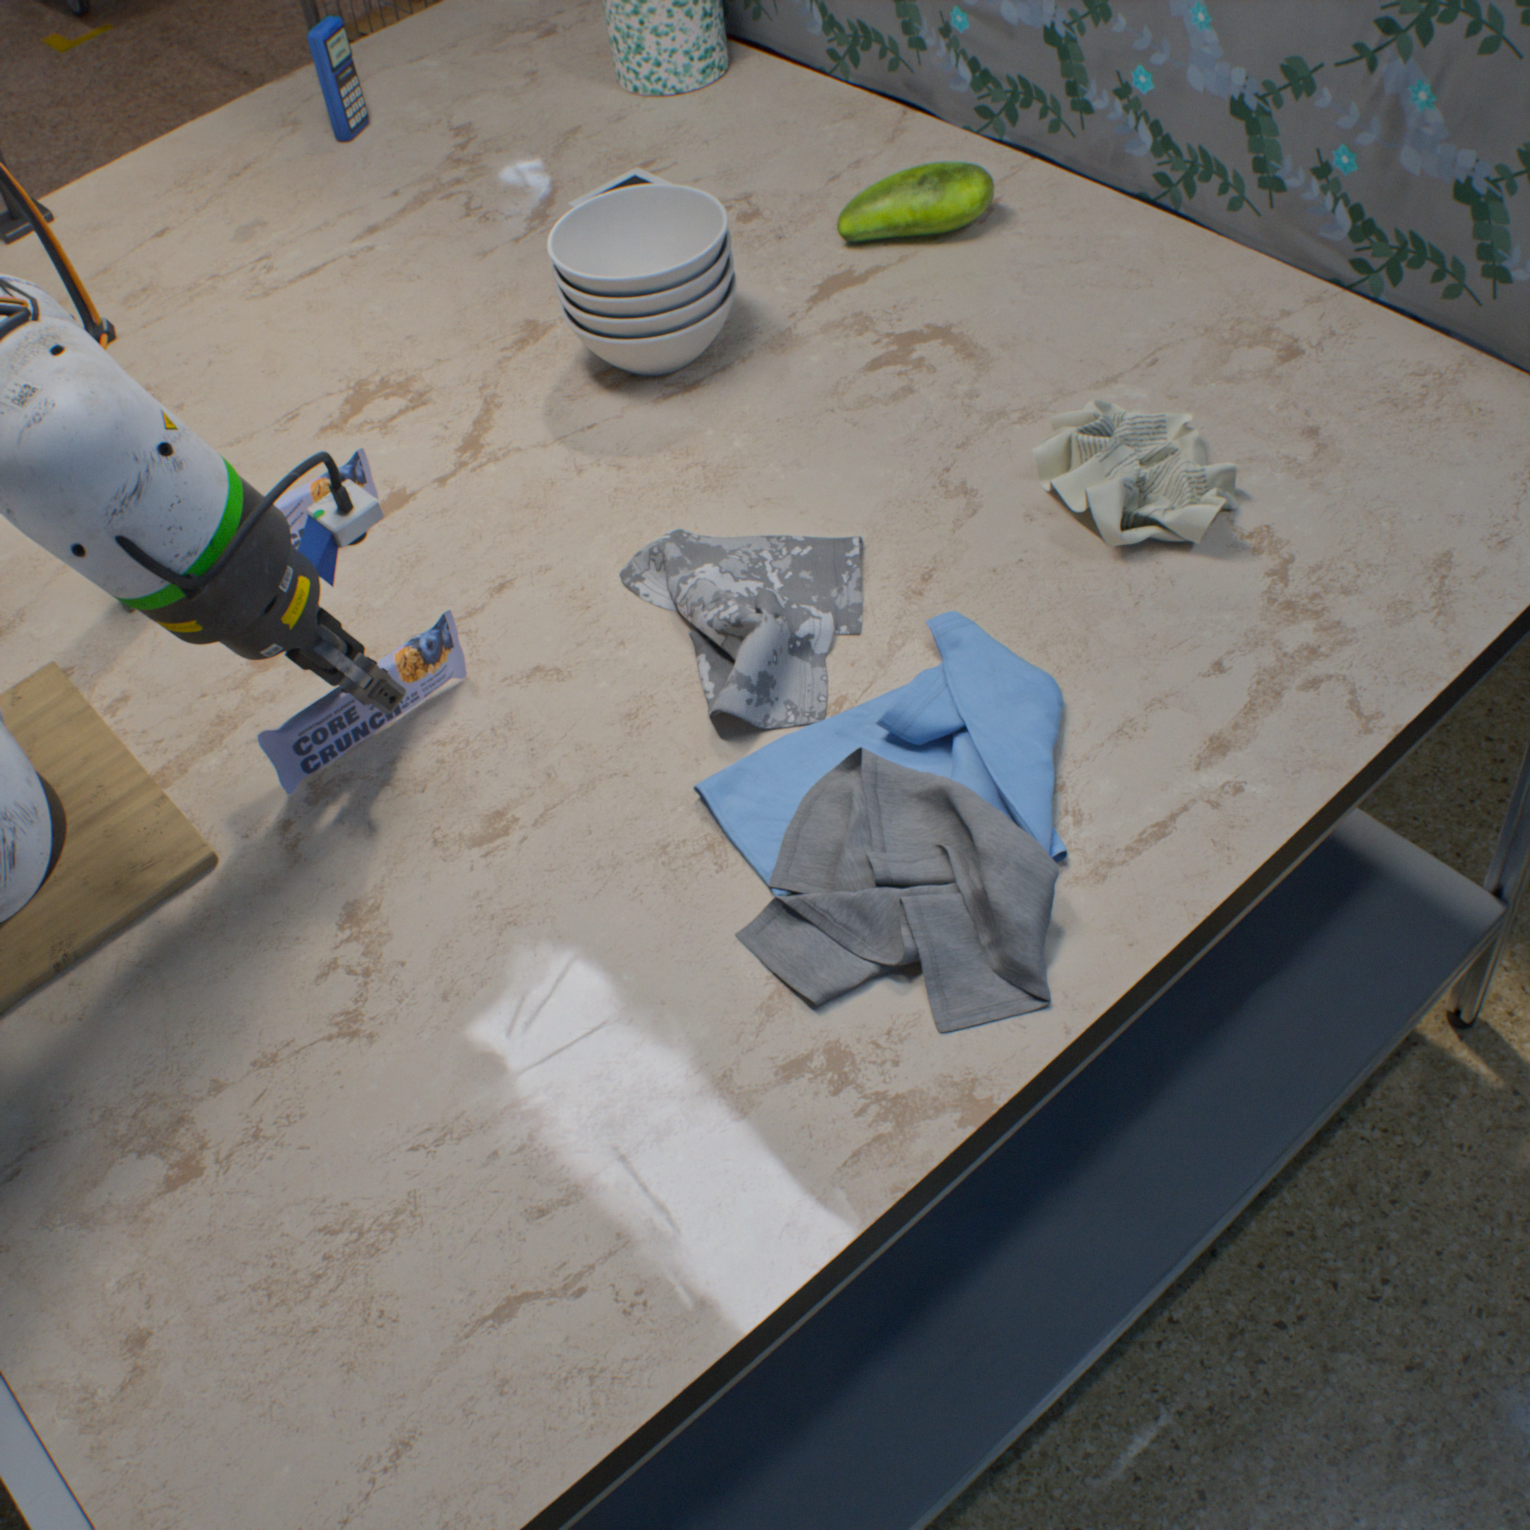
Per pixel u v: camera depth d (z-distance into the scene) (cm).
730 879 107.2
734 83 179.8
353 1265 92.1
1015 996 98.9
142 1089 101.4
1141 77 146.8
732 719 116.4
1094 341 140.7
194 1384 88.1
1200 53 140.1
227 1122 99.2
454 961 105.4
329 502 107.1
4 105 393.6
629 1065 98.9
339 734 115.7
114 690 125.9
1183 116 145.9
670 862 108.7
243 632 102.3
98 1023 105.1
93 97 387.3
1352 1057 154.2
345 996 104.5
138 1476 84.8
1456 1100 174.8
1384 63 126.2
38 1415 87.5
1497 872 162.0
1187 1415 156.5
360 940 107.3
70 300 166.8
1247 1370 158.6
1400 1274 162.9
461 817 113.3
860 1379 139.6
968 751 109.6
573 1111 97.3
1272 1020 157.9
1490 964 170.8
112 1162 98.1
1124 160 154.2
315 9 330.1
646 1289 89.4
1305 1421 154.5
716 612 118.4
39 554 138.5
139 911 110.3
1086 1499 152.4
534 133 177.3
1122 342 140.2
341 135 181.0
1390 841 170.0
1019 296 146.3
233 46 395.0
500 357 149.0
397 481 138.7
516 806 113.4
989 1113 94.2
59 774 119.0
